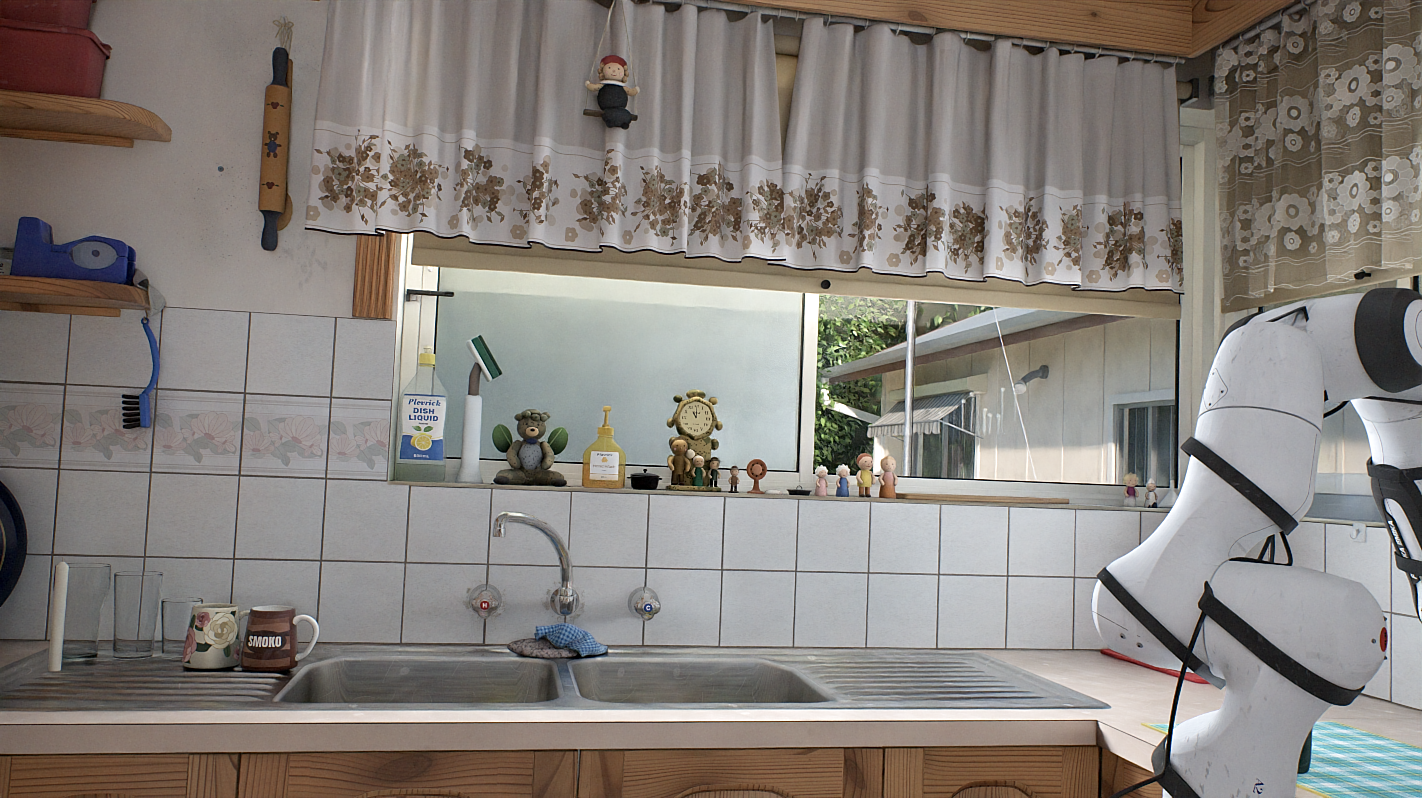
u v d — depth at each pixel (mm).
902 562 2270
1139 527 2376
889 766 1617
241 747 1435
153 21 2058
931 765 1629
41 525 1969
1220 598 979
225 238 2061
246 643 1785
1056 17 2240
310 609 2047
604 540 2157
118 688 1635
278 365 2060
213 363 2039
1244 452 1020
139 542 1999
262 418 2050
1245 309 2282
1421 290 2049
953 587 2288
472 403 2168
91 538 1984
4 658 1793
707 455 2279
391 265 2098
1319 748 1521
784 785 1586
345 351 2085
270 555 2039
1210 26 2237
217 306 2051
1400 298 1050
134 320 2017
